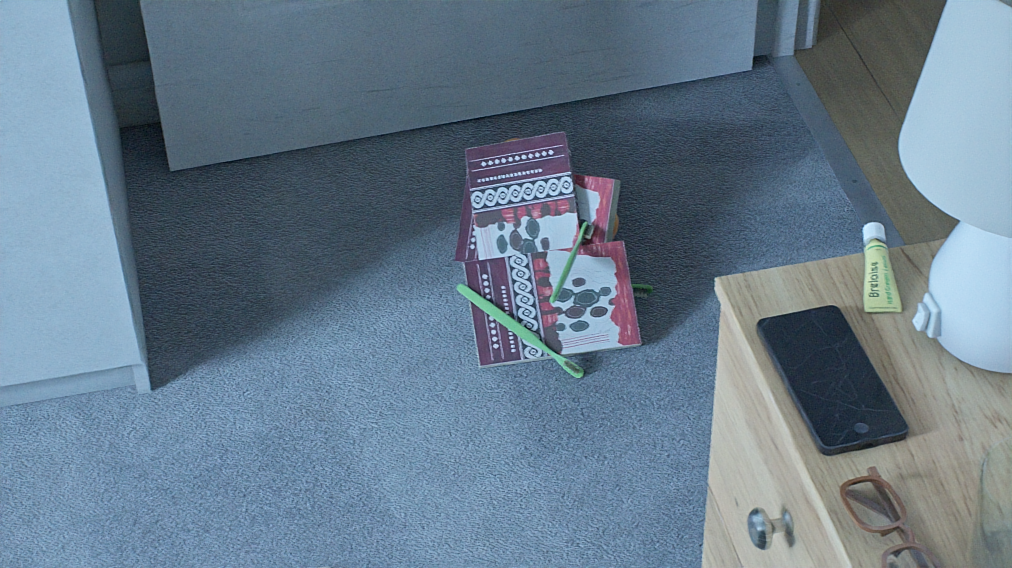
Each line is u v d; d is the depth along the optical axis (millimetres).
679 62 2682
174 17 2424
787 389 1479
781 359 1495
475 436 2210
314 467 2179
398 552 2083
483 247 2359
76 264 2100
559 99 2670
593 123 2651
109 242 2091
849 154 2585
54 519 2129
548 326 2290
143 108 2654
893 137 2613
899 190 2528
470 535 2099
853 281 1575
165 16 2419
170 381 2288
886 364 1502
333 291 2403
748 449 1583
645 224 2487
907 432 1436
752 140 2615
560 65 2631
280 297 2396
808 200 2517
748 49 2698
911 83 2705
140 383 2262
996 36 1282
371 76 2562
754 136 2622
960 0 1312
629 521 2109
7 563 2083
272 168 2591
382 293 2398
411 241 2472
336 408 2249
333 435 2216
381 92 2583
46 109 1960
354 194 2546
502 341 2281
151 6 2405
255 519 2123
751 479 1589
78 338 2171
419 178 2568
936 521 1380
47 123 1971
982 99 1308
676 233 2472
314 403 2256
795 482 1463
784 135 2622
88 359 2195
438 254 2451
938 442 1438
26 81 1933
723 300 1569
